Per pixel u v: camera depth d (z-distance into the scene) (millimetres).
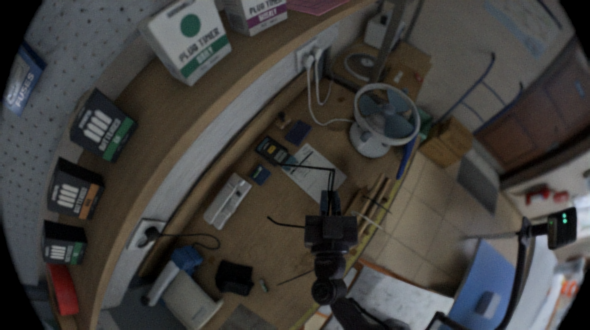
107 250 105
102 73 147
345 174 644
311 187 632
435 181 1464
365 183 630
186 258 462
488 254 936
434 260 1200
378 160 659
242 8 158
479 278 869
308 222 293
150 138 151
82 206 100
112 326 178
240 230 585
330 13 223
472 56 798
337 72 831
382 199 529
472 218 1290
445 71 1103
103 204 124
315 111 745
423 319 428
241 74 172
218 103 164
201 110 158
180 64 142
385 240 1313
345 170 650
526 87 516
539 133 634
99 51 108
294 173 652
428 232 1301
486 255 938
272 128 722
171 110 162
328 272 243
